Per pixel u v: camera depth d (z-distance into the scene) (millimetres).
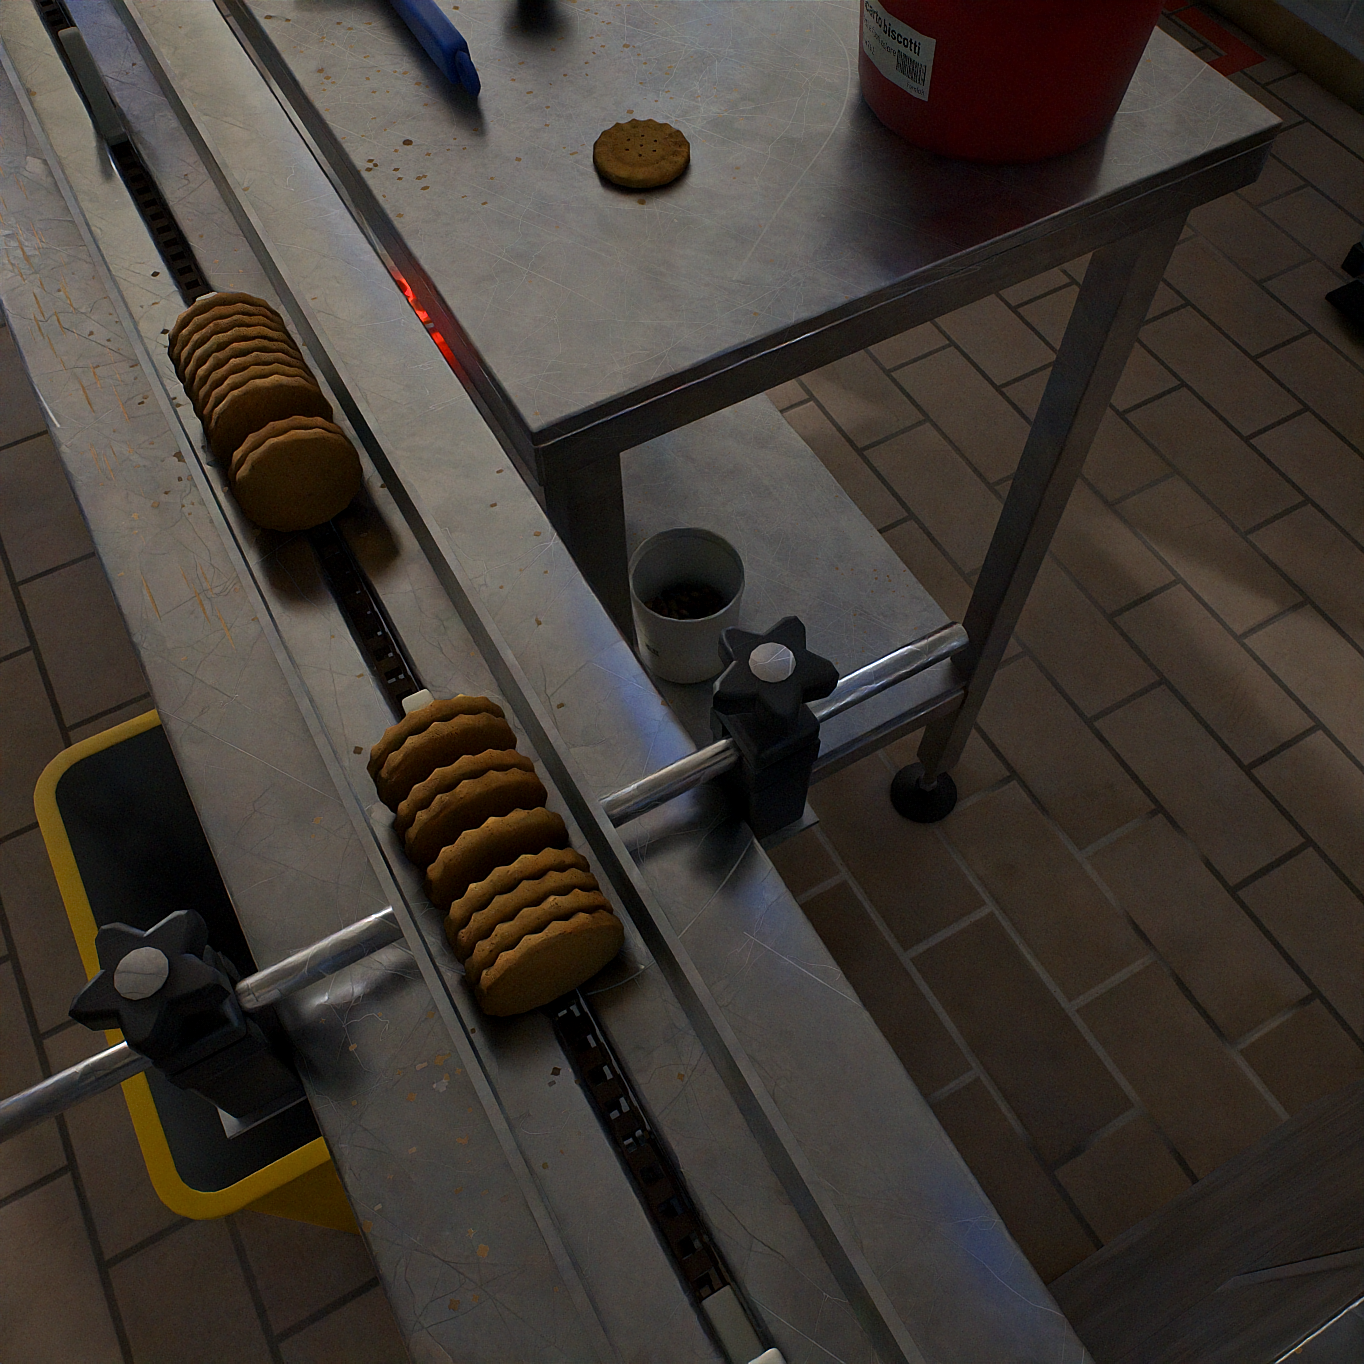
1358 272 1906
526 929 379
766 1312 369
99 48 713
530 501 533
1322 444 1735
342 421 559
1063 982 1332
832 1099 401
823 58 704
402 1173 390
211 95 688
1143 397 1784
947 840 1420
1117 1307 662
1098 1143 1245
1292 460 1719
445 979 423
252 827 453
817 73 696
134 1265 1191
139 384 572
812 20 724
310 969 396
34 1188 1229
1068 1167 1233
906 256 615
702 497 1306
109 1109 1268
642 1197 387
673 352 581
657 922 385
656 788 429
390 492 533
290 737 473
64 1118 1264
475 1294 372
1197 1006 1318
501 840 399
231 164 656
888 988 1330
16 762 1481
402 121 675
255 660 491
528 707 432
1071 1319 733
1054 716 1506
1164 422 1758
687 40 714
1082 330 813
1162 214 681
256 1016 404
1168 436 1744
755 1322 370
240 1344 1155
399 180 649
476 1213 383
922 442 1741
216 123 675
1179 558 1631
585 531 670
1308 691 1522
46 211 637
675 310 596
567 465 587
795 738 423
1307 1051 1292
